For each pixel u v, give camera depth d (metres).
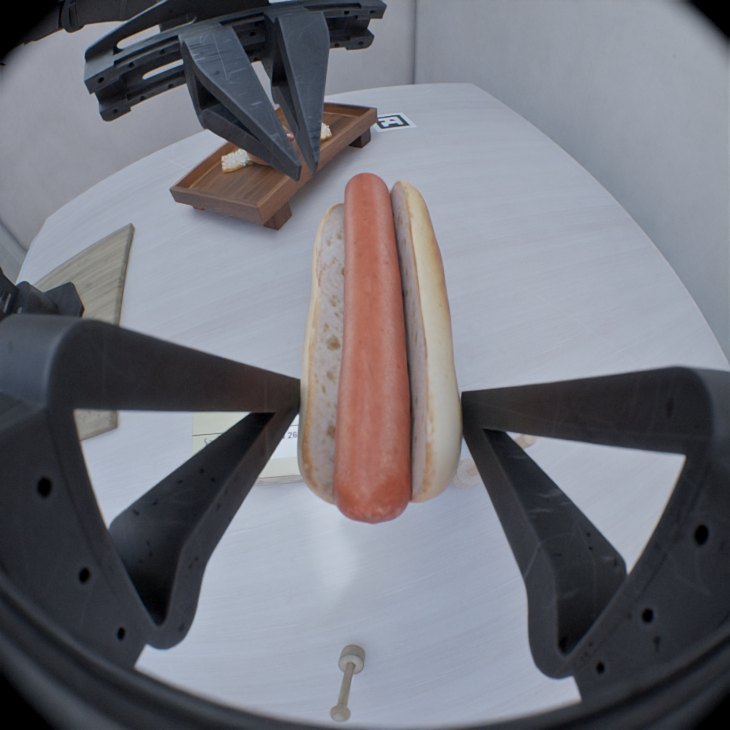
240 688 0.199
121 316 0.367
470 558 0.252
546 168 0.472
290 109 0.113
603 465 0.277
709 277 0.413
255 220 0.372
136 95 0.097
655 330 0.338
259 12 0.087
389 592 0.243
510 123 0.544
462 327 0.343
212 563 0.252
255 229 0.414
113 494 0.275
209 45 0.075
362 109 0.460
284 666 0.213
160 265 0.399
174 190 0.383
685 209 0.411
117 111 0.098
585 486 0.271
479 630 0.224
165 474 0.286
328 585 0.247
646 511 0.253
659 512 0.250
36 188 0.847
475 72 0.804
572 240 0.397
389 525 0.267
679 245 0.462
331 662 0.216
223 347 0.341
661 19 0.182
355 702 0.197
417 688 0.202
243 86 0.088
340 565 0.254
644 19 0.217
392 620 0.233
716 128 0.248
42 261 0.447
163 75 0.098
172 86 0.105
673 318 0.345
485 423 0.079
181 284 0.381
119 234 0.420
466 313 0.349
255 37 0.114
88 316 0.354
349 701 0.197
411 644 0.222
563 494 0.060
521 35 0.539
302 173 0.387
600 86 0.445
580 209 0.427
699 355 0.321
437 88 0.621
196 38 0.072
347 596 0.242
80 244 0.447
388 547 0.260
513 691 0.192
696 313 0.349
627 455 0.279
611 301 0.355
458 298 0.357
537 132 0.533
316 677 0.209
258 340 0.343
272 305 0.360
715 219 0.350
